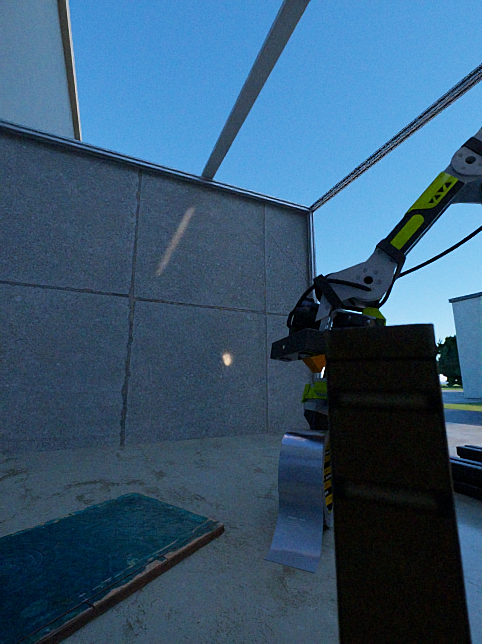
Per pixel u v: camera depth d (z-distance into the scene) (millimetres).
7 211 701
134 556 257
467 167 399
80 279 741
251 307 925
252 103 671
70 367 699
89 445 688
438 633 69
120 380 738
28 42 1526
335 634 189
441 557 71
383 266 405
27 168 735
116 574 234
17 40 1381
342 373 88
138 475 495
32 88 1650
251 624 197
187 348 821
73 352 707
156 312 803
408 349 81
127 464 558
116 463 564
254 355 901
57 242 734
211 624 197
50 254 723
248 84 628
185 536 291
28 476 488
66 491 425
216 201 939
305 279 1031
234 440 777
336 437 86
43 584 222
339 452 85
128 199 825
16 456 610
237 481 469
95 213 782
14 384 651
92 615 199
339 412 87
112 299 763
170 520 322
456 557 70
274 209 1028
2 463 560
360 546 79
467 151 403
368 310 420
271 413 891
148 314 794
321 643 183
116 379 735
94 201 787
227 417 834
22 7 1406
